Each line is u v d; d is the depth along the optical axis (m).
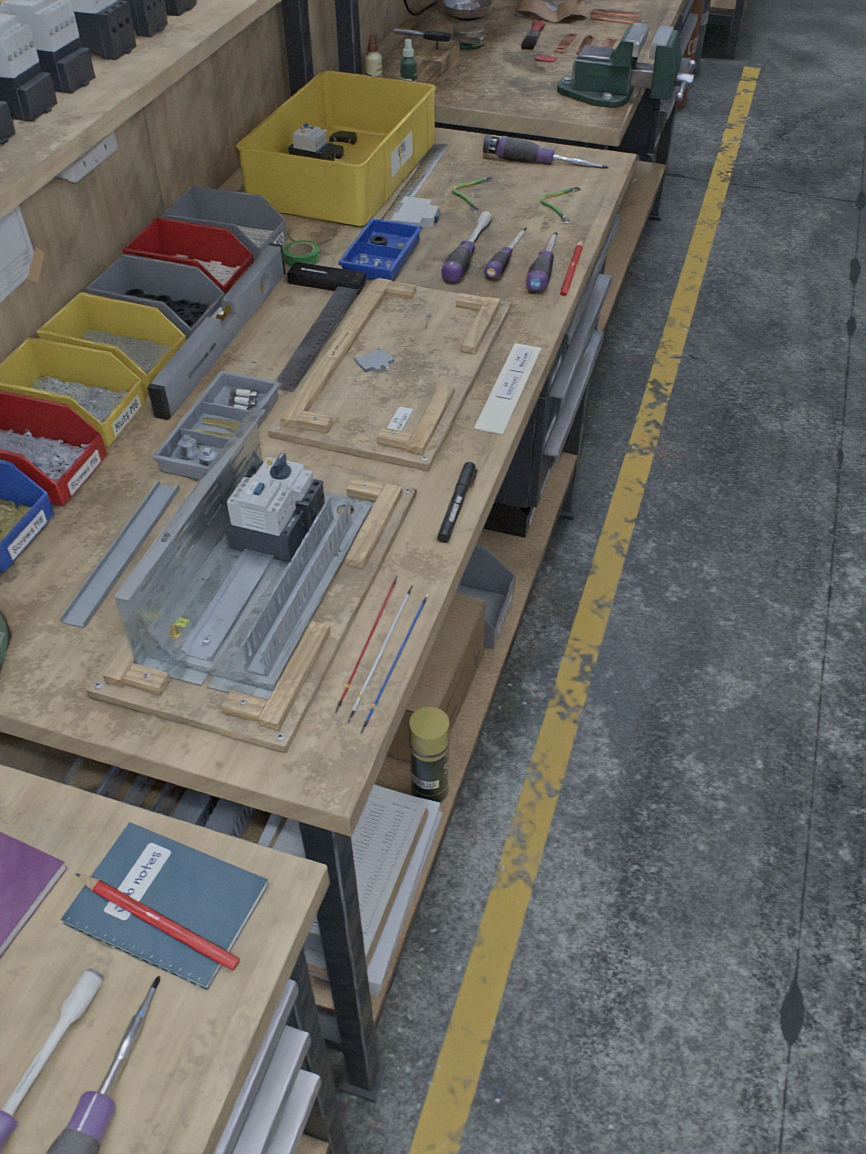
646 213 3.251
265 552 1.172
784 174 3.881
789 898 1.872
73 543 1.231
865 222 3.622
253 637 1.097
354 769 1.011
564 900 1.872
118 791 1.802
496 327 1.526
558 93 2.160
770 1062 1.674
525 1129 1.607
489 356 1.496
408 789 1.803
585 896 1.877
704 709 2.166
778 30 4.952
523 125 2.090
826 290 3.309
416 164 1.920
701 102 4.349
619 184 1.871
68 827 0.968
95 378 1.415
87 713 1.059
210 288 1.544
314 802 0.986
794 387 2.947
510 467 1.909
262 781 1.002
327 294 1.614
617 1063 1.675
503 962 1.792
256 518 1.135
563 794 2.025
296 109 1.899
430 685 1.760
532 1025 1.718
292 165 1.718
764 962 1.790
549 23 2.455
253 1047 0.844
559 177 1.891
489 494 1.290
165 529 1.068
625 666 2.246
